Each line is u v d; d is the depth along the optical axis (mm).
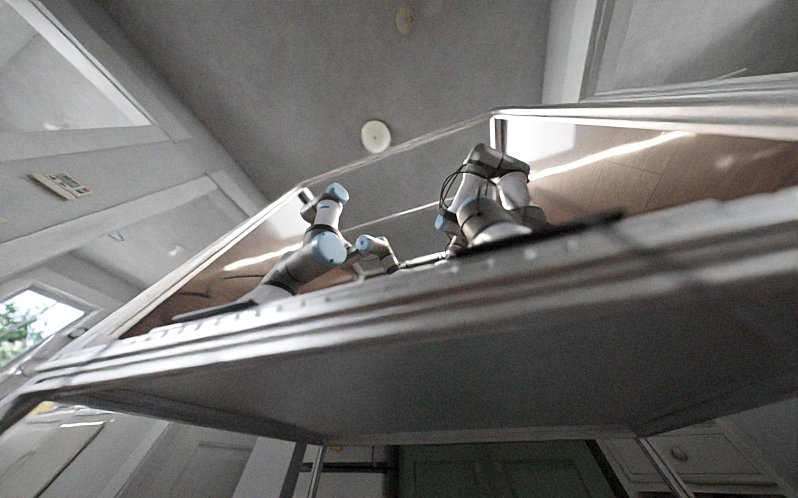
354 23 1257
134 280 2952
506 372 328
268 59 1369
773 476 581
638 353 274
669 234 150
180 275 543
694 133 331
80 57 1090
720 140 305
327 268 405
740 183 298
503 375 338
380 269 1719
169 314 527
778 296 187
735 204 151
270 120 1605
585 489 658
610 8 930
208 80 1445
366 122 1591
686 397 421
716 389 366
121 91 1196
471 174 500
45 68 1408
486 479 740
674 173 371
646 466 658
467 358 290
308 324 217
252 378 358
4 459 1317
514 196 436
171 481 975
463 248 214
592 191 561
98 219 969
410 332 170
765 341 248
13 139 817
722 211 154
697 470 622
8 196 785
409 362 302
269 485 885
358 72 1410
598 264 161
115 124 1631
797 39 1290
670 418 481
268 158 1798
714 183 324
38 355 1656
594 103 479
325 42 1314
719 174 316
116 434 1124
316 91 1482
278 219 995
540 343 256
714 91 680
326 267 400
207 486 1089
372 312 200
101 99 1523
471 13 1227
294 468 995
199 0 1201
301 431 764
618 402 453
